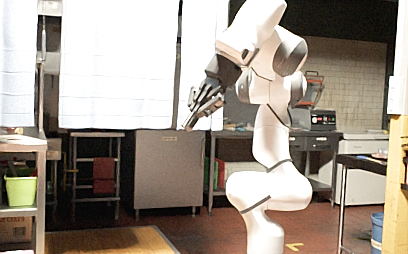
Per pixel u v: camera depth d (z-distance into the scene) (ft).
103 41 7.265
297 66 3.620
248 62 3.397
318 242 13.949
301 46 3.598
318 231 15.050
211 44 7.765
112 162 15.142
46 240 10.485
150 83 7.709
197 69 7.936
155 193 15.205
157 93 7.684
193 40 7.885
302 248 13.352
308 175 19.753
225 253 12.669
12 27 6.817
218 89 3.332
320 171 19.416
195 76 7.950
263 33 3.402
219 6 7.773
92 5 7.276
